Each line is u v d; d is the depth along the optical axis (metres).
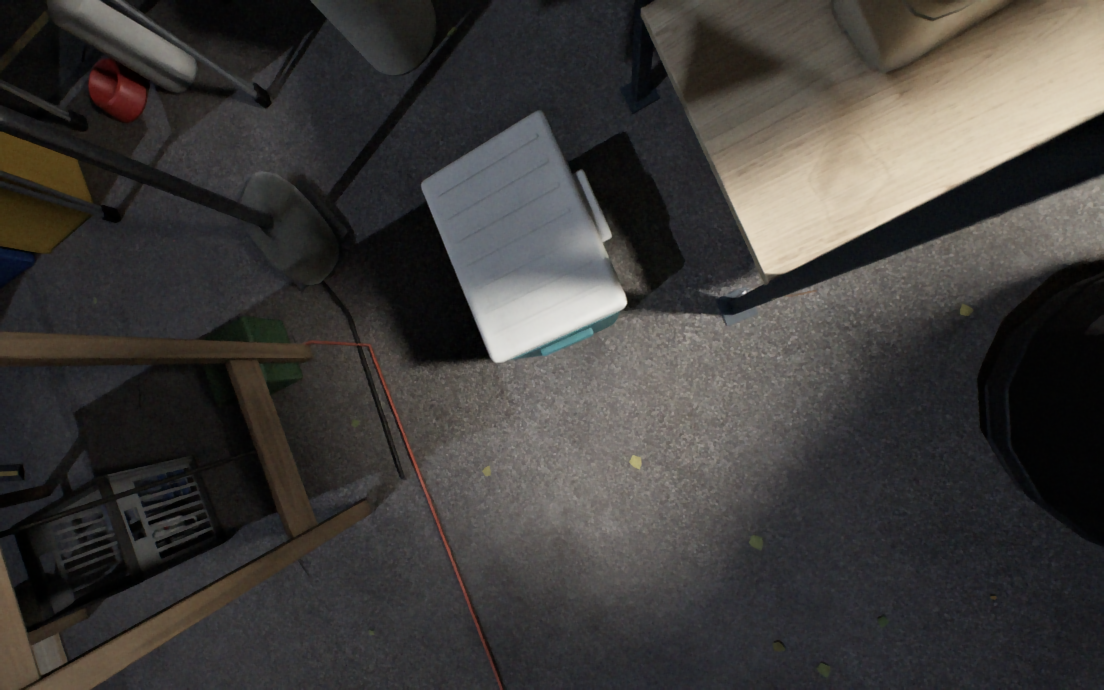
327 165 1.069
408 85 0.998
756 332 0.815
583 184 0.607
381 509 1.067
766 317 0.809
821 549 0.799
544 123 0.597
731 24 0.593
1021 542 0.716
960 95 0.526
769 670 0.833
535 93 0.915
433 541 1.029
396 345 1.035
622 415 0.892
